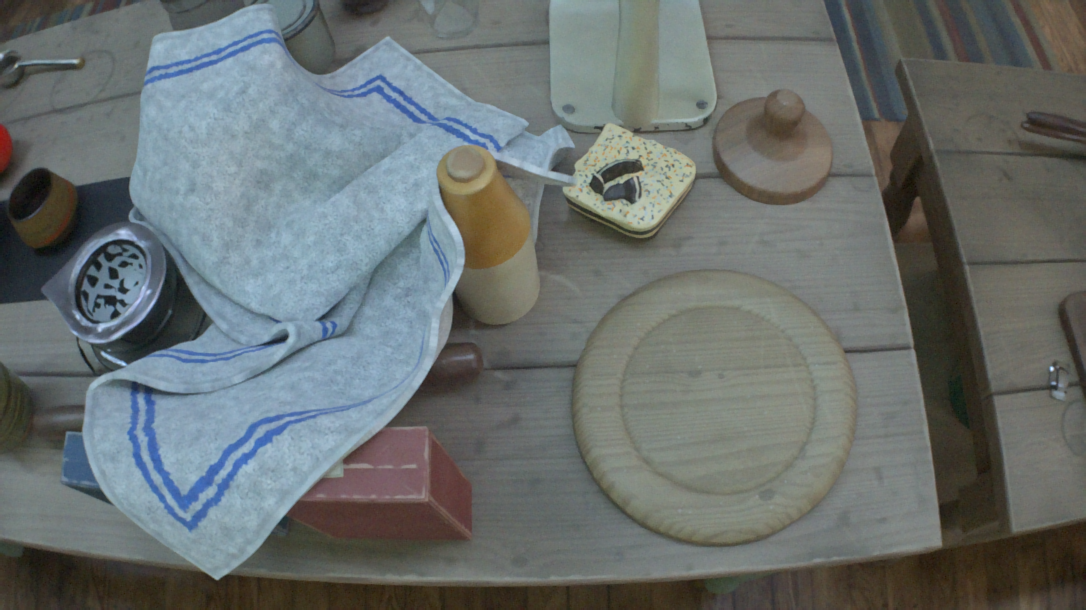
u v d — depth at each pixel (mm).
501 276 514
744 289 562
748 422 521
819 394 526
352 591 1246
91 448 417
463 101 667
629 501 506
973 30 1701
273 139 557
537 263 602
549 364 570
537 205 587
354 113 624
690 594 1219
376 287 596
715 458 513
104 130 698
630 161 574
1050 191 792
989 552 1200
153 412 468
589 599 1226
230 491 396
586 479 532
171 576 1260
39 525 528
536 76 681
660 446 518
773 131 589
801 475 504
